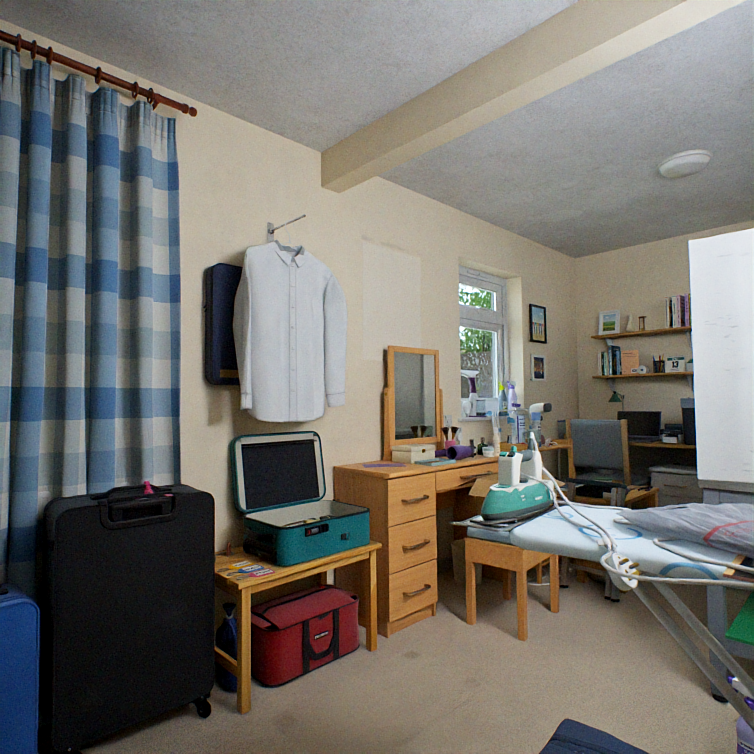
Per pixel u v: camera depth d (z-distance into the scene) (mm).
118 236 1790
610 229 3843
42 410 1691
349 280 2709
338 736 1612
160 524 1644
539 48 1728
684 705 1753
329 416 2579
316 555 1977
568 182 3000
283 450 2328
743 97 2169
